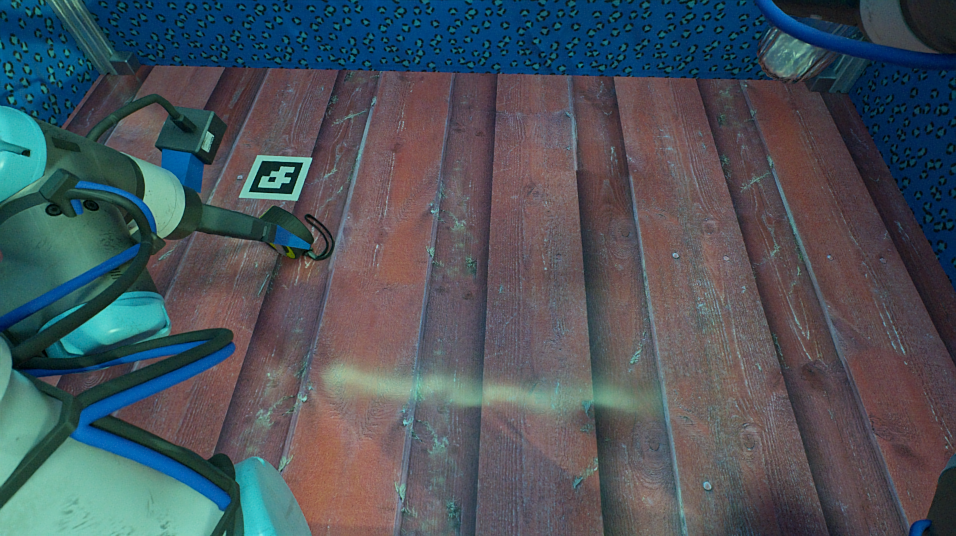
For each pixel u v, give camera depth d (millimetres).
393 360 555
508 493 480
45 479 166
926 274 612
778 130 753
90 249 291
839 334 569
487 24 762
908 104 678
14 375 166
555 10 739
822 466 492
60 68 761
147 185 371
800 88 807
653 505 473
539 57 804
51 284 278
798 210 669
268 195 688
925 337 566
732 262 624
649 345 563
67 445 176
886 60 193
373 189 694
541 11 741
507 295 600
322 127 763
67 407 169
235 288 607
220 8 761
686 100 792
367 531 463
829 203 675
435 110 783
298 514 321
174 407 528
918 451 499
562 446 504
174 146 429
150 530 209
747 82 816
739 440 506
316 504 476
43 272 279
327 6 750
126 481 200
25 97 707
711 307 589
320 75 833
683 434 509
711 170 709
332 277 615
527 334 571
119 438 184
